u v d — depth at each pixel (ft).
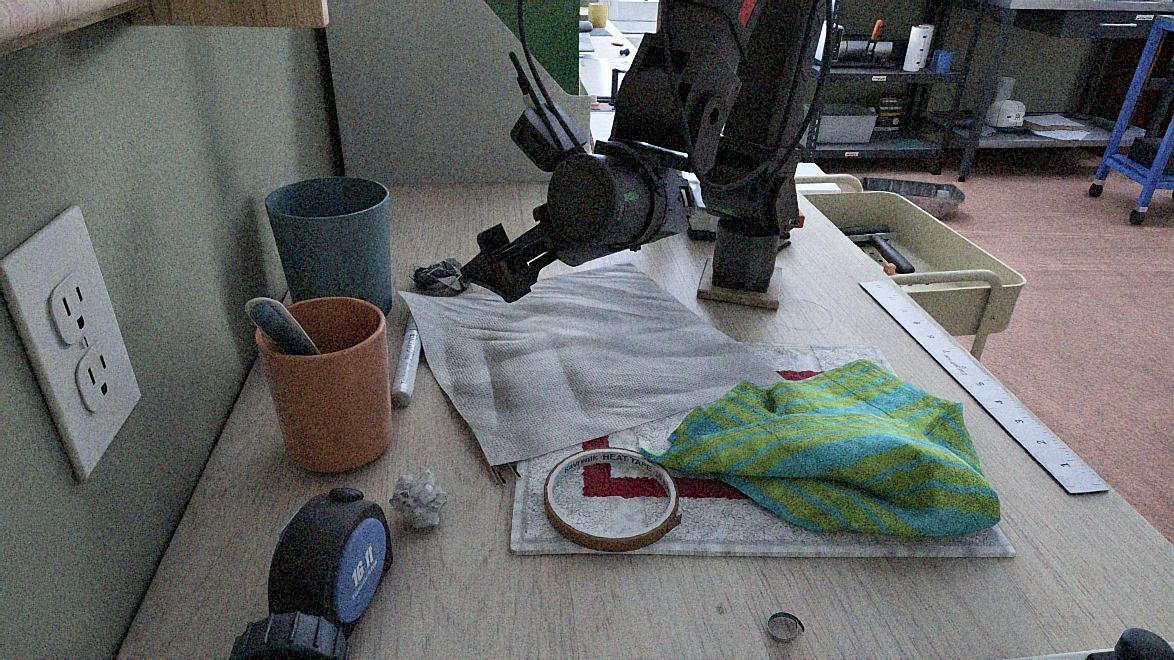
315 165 2.874
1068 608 1.399
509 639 1.302
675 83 1.698
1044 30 11.956
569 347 2.109
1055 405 7.116
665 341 2.153
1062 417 6.951
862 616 1.368
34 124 1.096
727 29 1.740
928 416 1.860
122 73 1.368
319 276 2.031
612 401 1.892
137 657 1.249
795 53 2.051
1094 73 13.902
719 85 1.774
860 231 4.570
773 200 2.172
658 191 1.726
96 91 1.274
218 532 1.494
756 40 2.099
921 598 1.408
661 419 1.840
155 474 1.440
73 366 1.145
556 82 3.147
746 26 1.802
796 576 1.444
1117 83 13.892
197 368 1.663
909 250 4.581
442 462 1.697
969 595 1.418
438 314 2.218
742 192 2.183
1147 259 10.181
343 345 1.736
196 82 1.718
